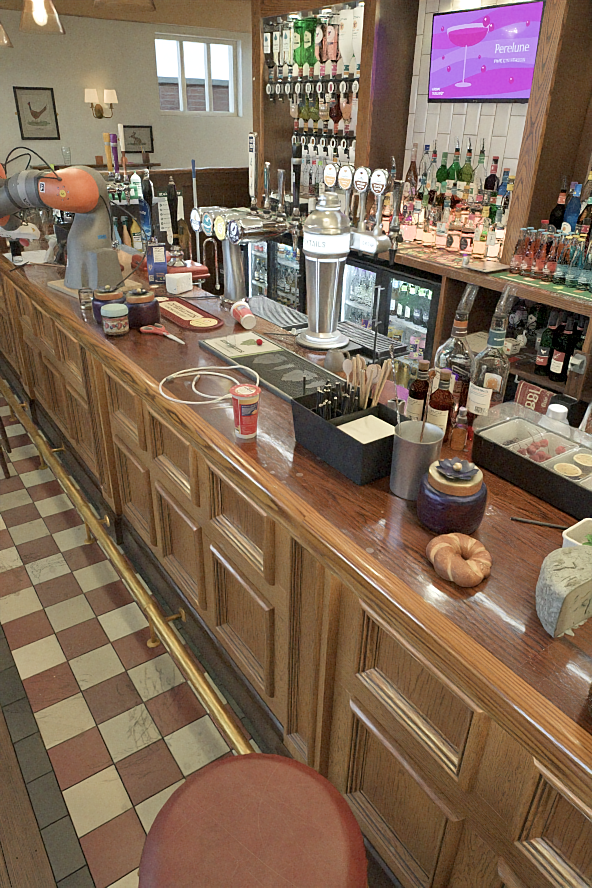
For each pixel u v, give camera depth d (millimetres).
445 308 3243
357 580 1027
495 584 987
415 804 1280
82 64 5858
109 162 3231
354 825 933
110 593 2427
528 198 2931
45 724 1908
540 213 3030
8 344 3982
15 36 5481
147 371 1753
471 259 3274
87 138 6140
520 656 856
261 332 2083
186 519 1934
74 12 5540
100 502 2764
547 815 949
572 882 928
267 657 1673
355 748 1397
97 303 2084
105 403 2406
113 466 2542
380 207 1768
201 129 6742
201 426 1457
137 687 2037
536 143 2827
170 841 890
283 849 882
